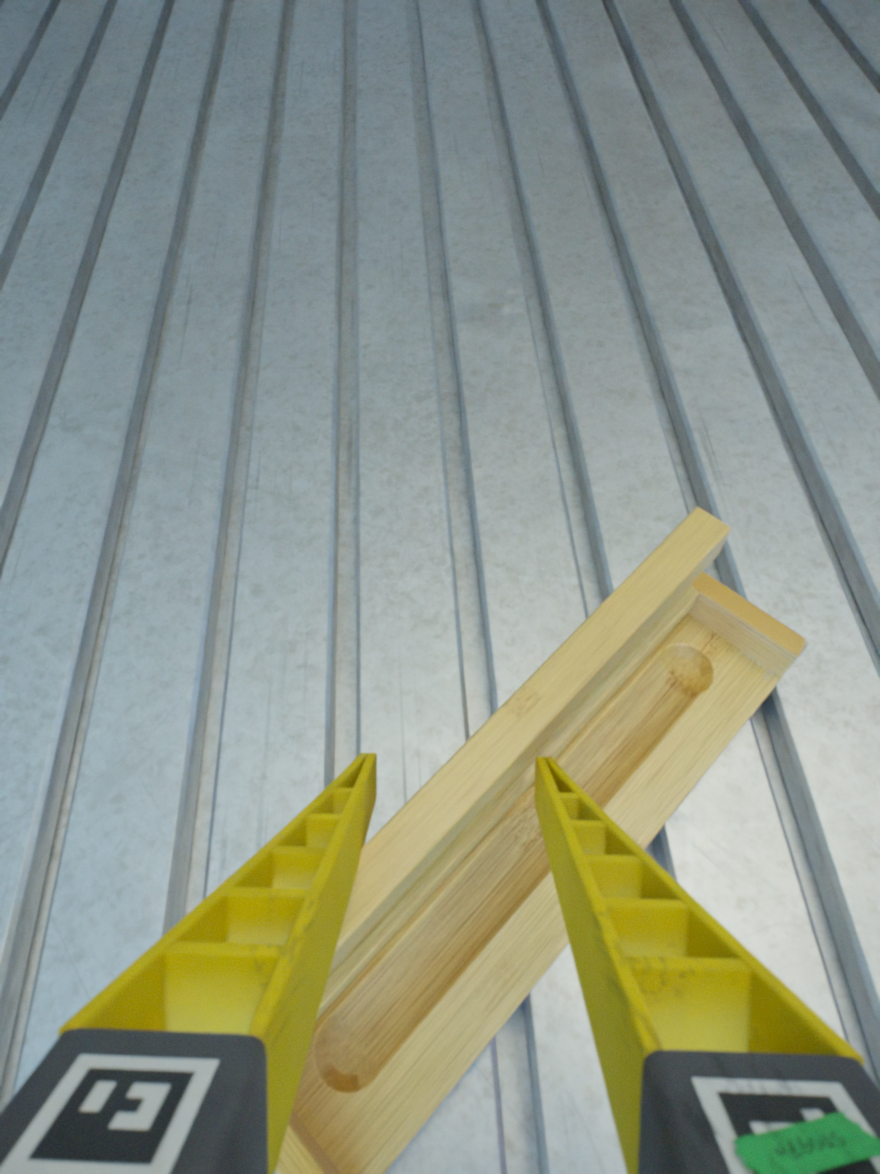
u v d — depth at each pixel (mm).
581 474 278
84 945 196
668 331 312
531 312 341
